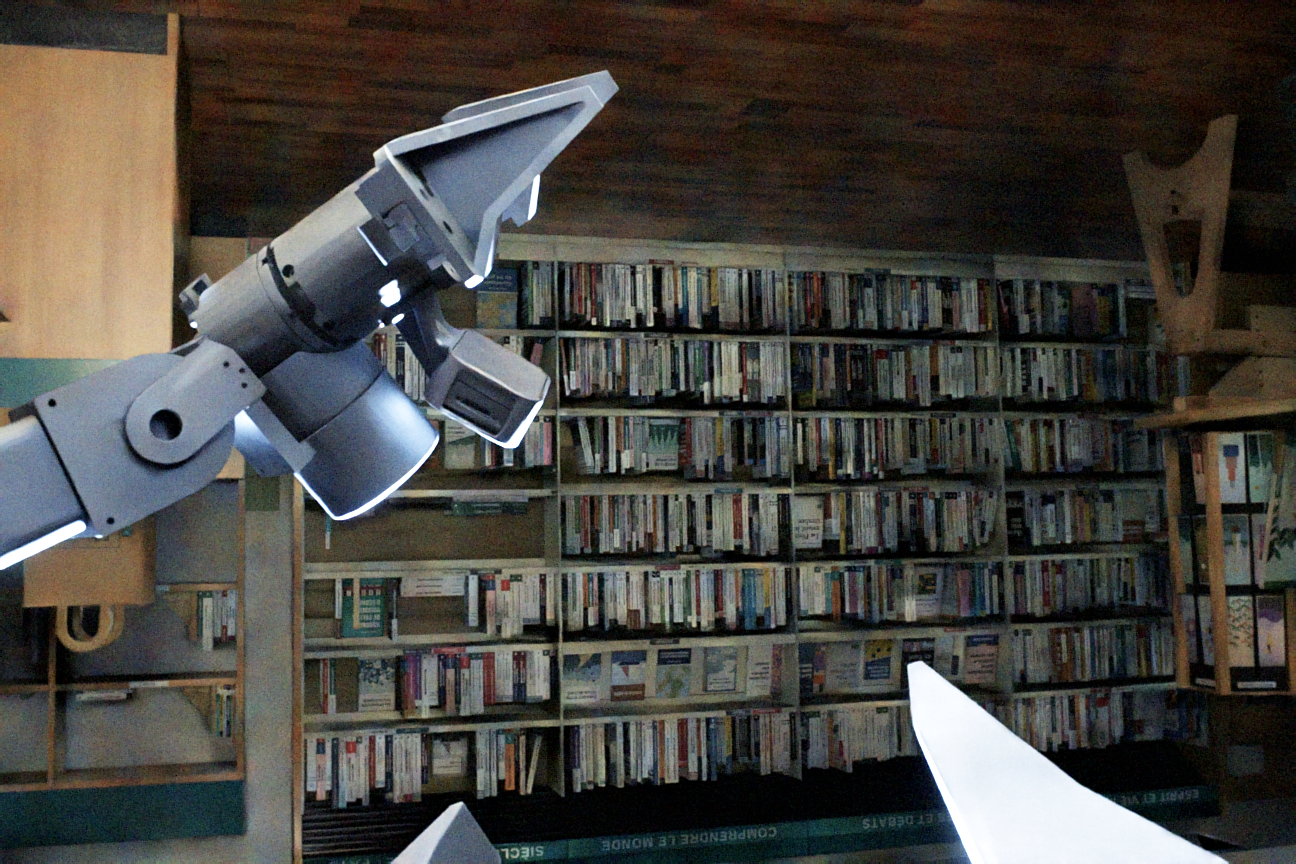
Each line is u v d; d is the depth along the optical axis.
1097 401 5.511
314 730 4.586
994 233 5.044
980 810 0.108
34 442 0.513
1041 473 5.560
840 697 5.256
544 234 4.933
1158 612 5.737
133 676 4.547
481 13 2.841
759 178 4.207
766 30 2.966
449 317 5.042
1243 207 3.812
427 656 4.676
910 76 3.282
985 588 5.280
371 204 0.498
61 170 2.692
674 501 4.976
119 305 2.696
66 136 2.701
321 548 4.833
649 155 3.931
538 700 4.763
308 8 2.794
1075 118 3.638
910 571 5.196
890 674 5.244
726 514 5.024
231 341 0.572
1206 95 3.455
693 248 5.074
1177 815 5.328
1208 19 2.933
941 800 5.175
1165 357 5.614
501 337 4.896
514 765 4.722
